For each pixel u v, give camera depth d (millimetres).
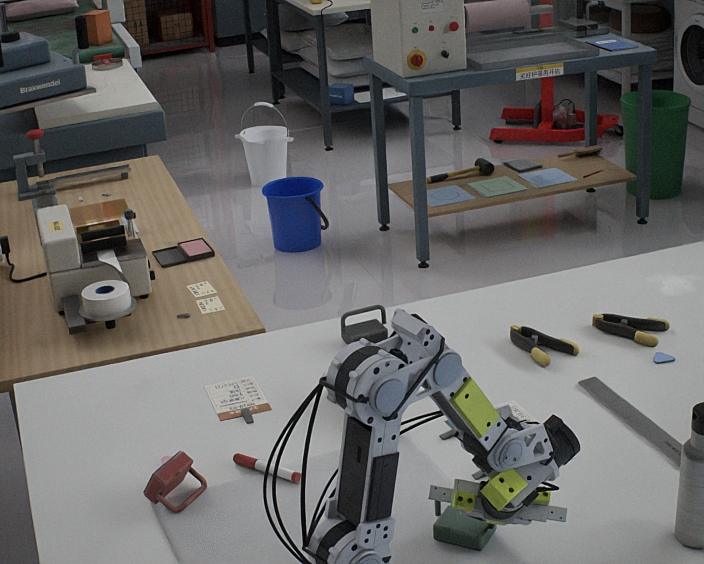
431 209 4876
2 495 3444
